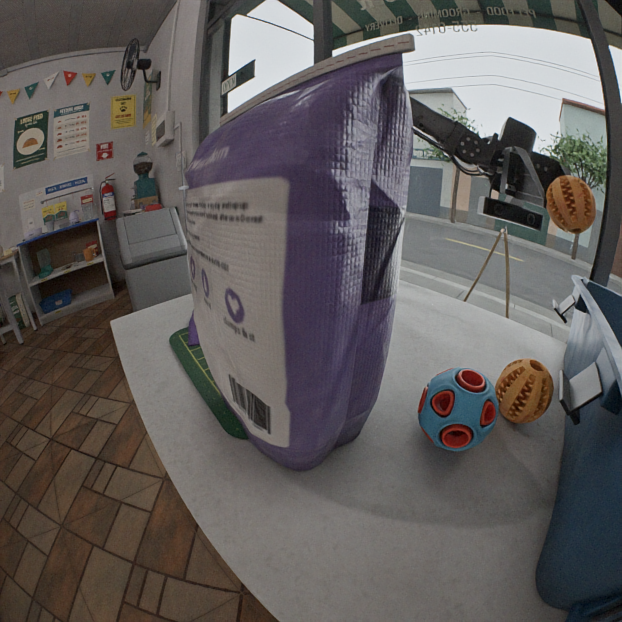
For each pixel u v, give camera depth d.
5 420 0.799
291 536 0.143
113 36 1.102
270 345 0.124
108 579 0.394
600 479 0.066
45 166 1.514
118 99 1.727
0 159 1.060
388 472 0.187
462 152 0.322
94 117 1.653
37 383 1.125
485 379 0.183
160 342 0.357
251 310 0.120
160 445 0.204
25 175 1.379
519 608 0.057
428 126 0.337
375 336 0.156
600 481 0.065
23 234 1.605
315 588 0.108
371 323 0.149
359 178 0.101
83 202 1.928
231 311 0.135
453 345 0.351
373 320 0.149
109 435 0.925
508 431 0.204
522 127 0.247
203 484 0.176
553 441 0.177
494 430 0.209
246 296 0.119
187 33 0.966
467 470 0.177
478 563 0.103
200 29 0.901
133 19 0.974
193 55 1.004
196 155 0.147
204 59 1.022
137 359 0.318
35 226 1.674
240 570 0.117
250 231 0.106
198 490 0.170
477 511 0.141
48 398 1.039
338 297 0.120
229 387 0.179
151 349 0.341
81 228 2.083
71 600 0.261
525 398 0.194
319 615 0.091
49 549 0.382
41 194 1.598
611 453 0.066
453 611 0.077
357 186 0.102
